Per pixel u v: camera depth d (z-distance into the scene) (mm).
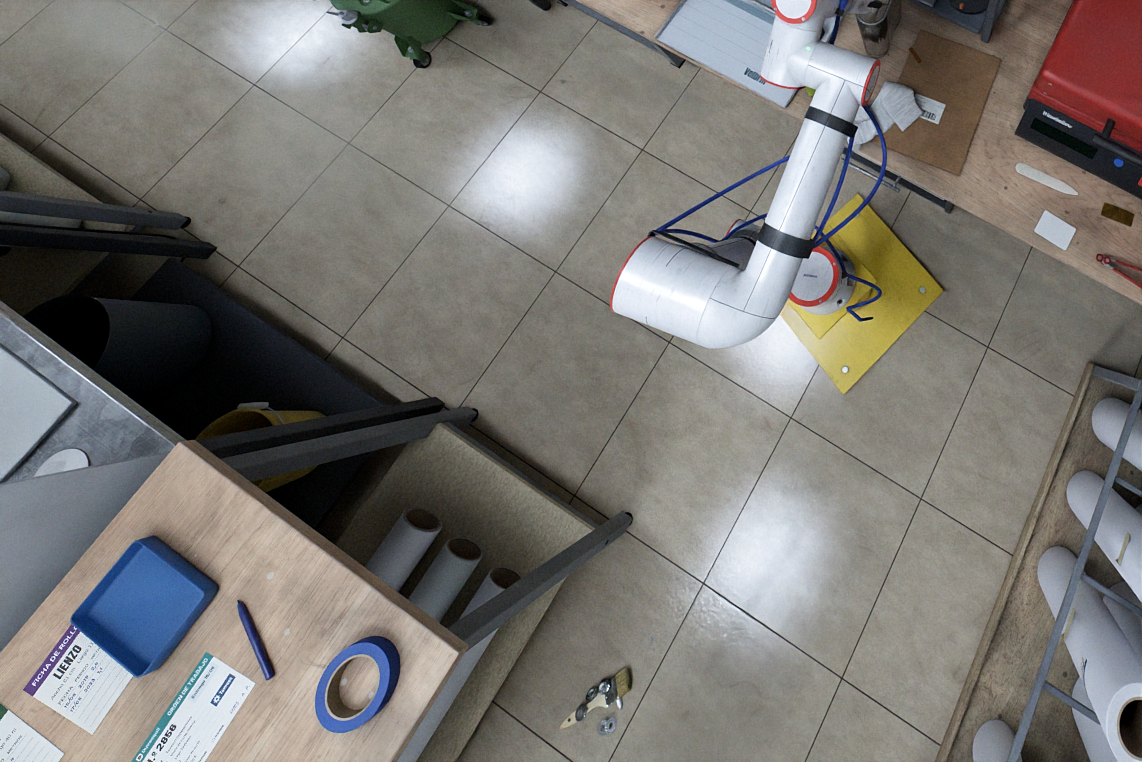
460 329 2107
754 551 1910
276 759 1074
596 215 2257
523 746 1731
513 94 2413
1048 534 1909
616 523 1840
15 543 1099
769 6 1625
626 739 1743
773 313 1000
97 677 1104
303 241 2193
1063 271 2239
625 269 986
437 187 2276
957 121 1546
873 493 1974
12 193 1782
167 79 2390
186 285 2022
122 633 1125
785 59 1086
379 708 1088
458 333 2103
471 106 2390
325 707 1082
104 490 1194
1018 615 1834
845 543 1924
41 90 2359
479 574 1710
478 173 2299
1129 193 1499
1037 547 1896
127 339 1746
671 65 2477
